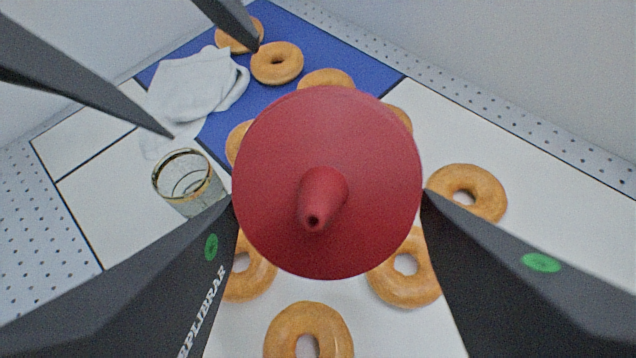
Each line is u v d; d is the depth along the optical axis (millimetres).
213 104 593
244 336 402
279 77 593
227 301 404
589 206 435
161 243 72
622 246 405
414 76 594
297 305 383
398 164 77
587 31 399
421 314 392
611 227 418
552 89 475
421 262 393
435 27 552
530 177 466
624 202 432
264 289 406
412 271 418
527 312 55
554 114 497
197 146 567
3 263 494
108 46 646
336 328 362
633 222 418
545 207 441
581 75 435
